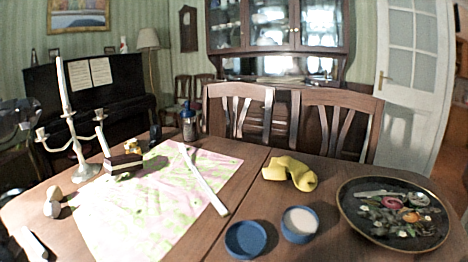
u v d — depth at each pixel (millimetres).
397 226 206
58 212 248
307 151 1632
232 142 659
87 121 1219
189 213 328
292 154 547
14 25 579
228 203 357
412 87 989
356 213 275
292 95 665
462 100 1241
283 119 1669
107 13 1578
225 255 239
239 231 284
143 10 2074
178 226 294
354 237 228
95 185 387
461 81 1290
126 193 373
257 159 531
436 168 1165
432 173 1122
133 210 322
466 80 1165
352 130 1644
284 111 1640
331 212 298
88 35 1447
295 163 398
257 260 227
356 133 1624
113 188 385
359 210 280
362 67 1456
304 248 235
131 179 431
